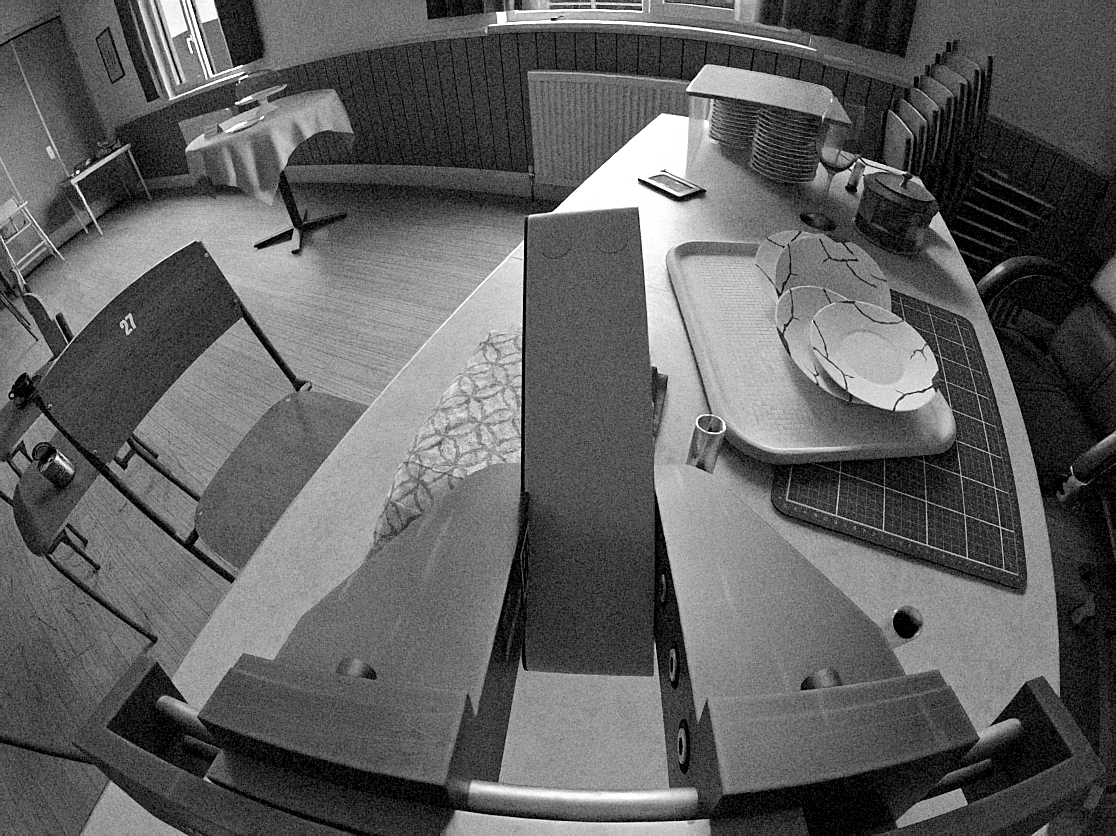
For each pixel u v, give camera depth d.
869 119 1.420
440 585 0.078
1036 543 0.325
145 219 3.241
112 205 3.858
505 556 0.085
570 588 0.100
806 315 0.480
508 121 2.145
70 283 2.639
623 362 0.106
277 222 2.578
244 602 0.346
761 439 0.428
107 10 2.142
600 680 0.307
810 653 0.059
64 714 0.770
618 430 0.104
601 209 0.114
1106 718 0.519
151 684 0.052
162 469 0.946
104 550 1.141
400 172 2.641
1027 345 0.861
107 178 3.656
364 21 1.917
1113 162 0.882
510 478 0.112
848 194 0.822
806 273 0.510
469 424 0.403
